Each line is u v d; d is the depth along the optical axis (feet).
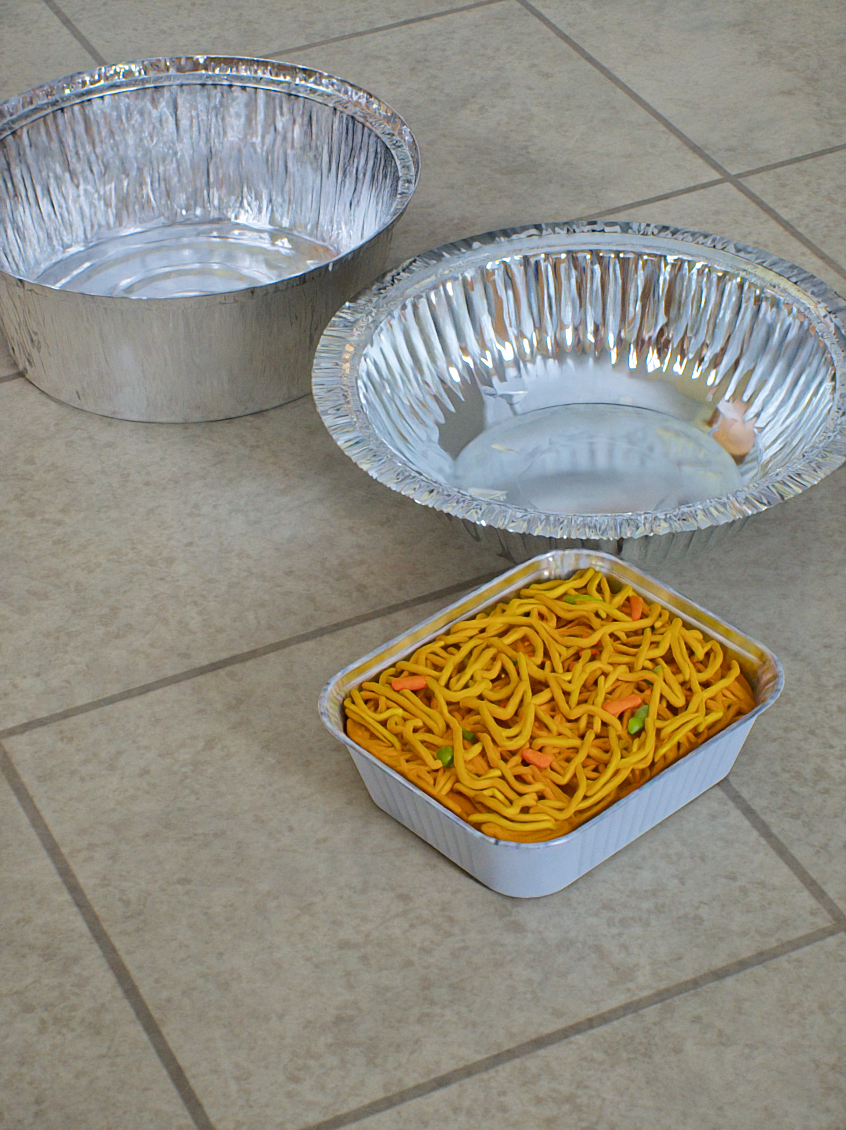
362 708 3.182
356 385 3.606
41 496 3.749
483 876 3.102
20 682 3.435
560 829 3.024
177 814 3.234
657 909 3.088
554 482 3.735
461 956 3.038
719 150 4.462
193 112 4.228
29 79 4.720
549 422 3.853
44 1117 2.870
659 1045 2.927
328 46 4.790
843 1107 2.853
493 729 3.111
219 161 4.264
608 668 3.187
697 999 2.978
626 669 3.192
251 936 3.071
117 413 3.879
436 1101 2.873
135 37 4.836
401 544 3.641
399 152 4.014
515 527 3.335
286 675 3.432
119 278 4.193
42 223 4.187
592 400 3.895
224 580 3.589
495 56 4.744
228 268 4.197
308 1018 2.971
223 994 3.002
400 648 3.270
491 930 3.069
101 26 4.873
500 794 3.049
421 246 4.248
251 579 3.590
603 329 3.900
